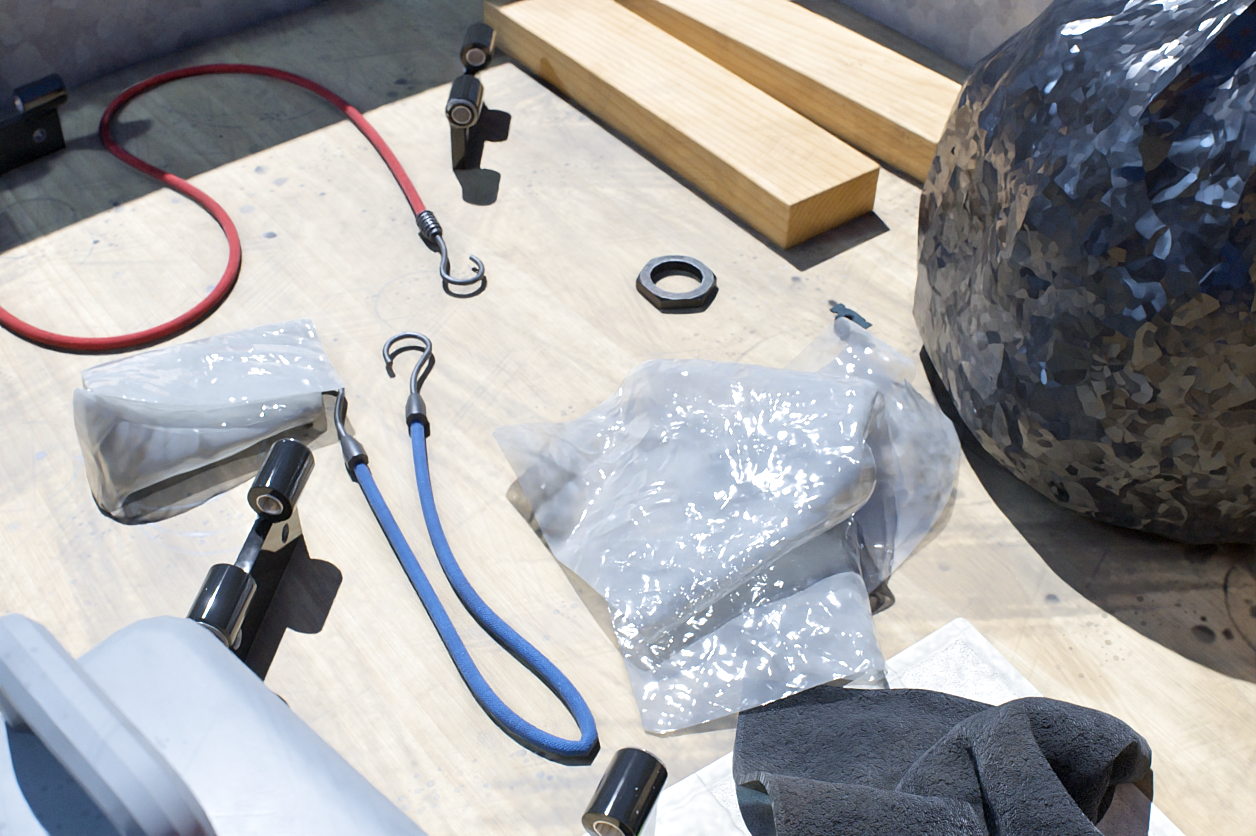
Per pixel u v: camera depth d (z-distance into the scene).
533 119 1.033
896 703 0.631
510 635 0.656
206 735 0.366
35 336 0.814
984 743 0.557
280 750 0.364
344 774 0.363
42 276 0.869
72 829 0.340
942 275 0.775
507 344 0.832
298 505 0.725
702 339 0.842
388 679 0.643
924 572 0.706
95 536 0.701
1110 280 0.642
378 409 0.784
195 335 0.828
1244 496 0.671
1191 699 0.646
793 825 0.544
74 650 0.644
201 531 0.707
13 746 0.358
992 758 0.549
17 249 0.892
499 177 0.971
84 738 0.311
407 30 1.141
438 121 1.027
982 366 0.726
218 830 0.343
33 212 0.925
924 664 0.658
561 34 1.060
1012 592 0.697
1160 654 0.667
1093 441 0.677
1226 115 0.605
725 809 0.594
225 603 0.594
